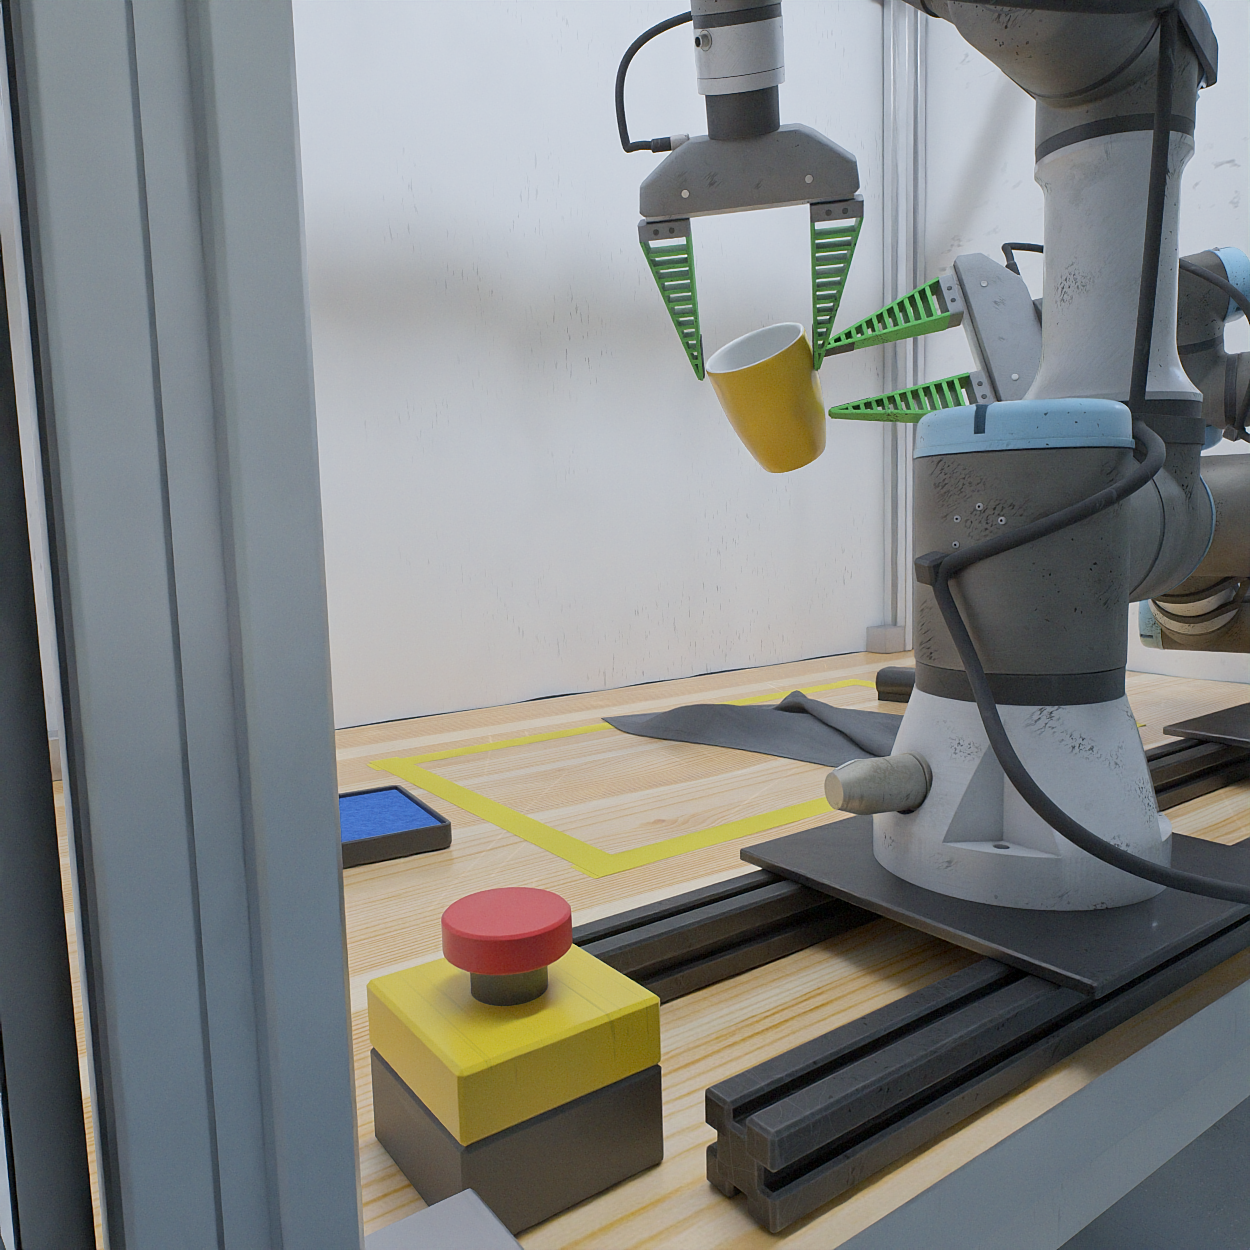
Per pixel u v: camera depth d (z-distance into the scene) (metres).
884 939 0.459
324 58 0.922
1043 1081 0.342
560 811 0.675
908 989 0.410
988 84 1.278
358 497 0.970
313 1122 0.179
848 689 1.110
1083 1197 0.363
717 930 0.417
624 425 1.149
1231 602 0.850
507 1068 0.268
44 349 0.153
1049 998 0.344
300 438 0.169
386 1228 0.228
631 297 1.142
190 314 0.166
